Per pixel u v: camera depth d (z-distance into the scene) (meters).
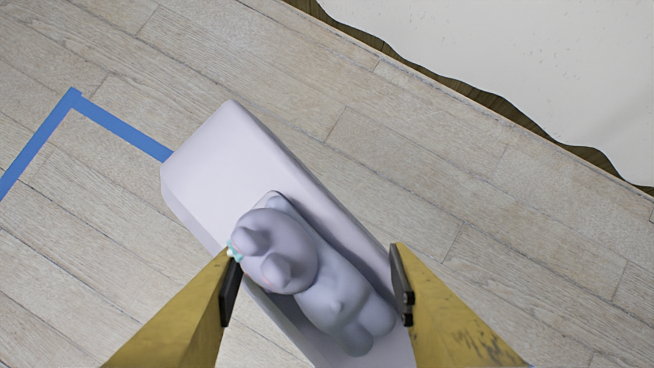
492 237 0.502
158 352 0.091
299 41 0.560
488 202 0.512
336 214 0.153
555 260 0.497
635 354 0.473
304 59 0.554
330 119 0.535
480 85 0.539
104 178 0.515
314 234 0.143
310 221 0.153
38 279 0.486
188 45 0.558
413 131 0.532
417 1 0.456
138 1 0.573
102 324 0.475
